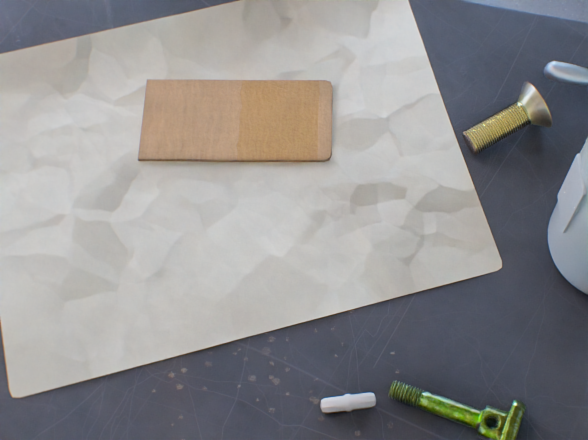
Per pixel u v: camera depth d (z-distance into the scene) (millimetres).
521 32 572
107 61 561
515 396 481
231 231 519
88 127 546
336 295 503
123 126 546
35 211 525
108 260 512
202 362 490
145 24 566
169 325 497
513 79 558
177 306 501
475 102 552
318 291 504
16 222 522
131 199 527
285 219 521
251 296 503
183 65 562
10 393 484
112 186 531
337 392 483
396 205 525
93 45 562
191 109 547
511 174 533
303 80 555
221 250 514
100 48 562
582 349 491
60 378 486
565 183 458
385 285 505
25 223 522
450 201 525
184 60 563
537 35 571
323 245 515
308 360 490
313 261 511
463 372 486
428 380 485
